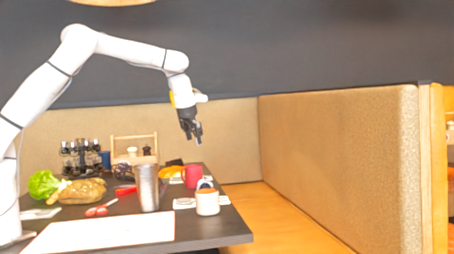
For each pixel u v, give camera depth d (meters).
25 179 2.800
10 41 2.808
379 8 3.272
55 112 2.802
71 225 1.295
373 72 3.310
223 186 3.039
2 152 1.117
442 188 1.259
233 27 3.075
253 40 3.111
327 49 3.223
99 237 1.160
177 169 2.018
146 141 2.920
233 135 3.030
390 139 1.281
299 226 2.008
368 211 1.466
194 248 1.093
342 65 3.257
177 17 2.995
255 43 3.116
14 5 2.794
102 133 2.861
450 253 1.579
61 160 2.829
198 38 3.036
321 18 3.192
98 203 1.573
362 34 3.265
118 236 1.158
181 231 1.172
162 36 2.988
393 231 1.310
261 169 3.099
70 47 1.113
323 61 3.226
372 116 1.385
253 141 3.062
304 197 2.162
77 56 1.130
